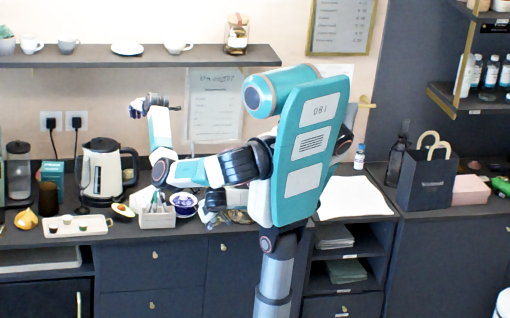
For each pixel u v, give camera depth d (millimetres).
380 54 3681
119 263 3261
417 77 3776
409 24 3649
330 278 3701
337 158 2882
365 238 3692
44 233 3164
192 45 3322
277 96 2588
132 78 3460
